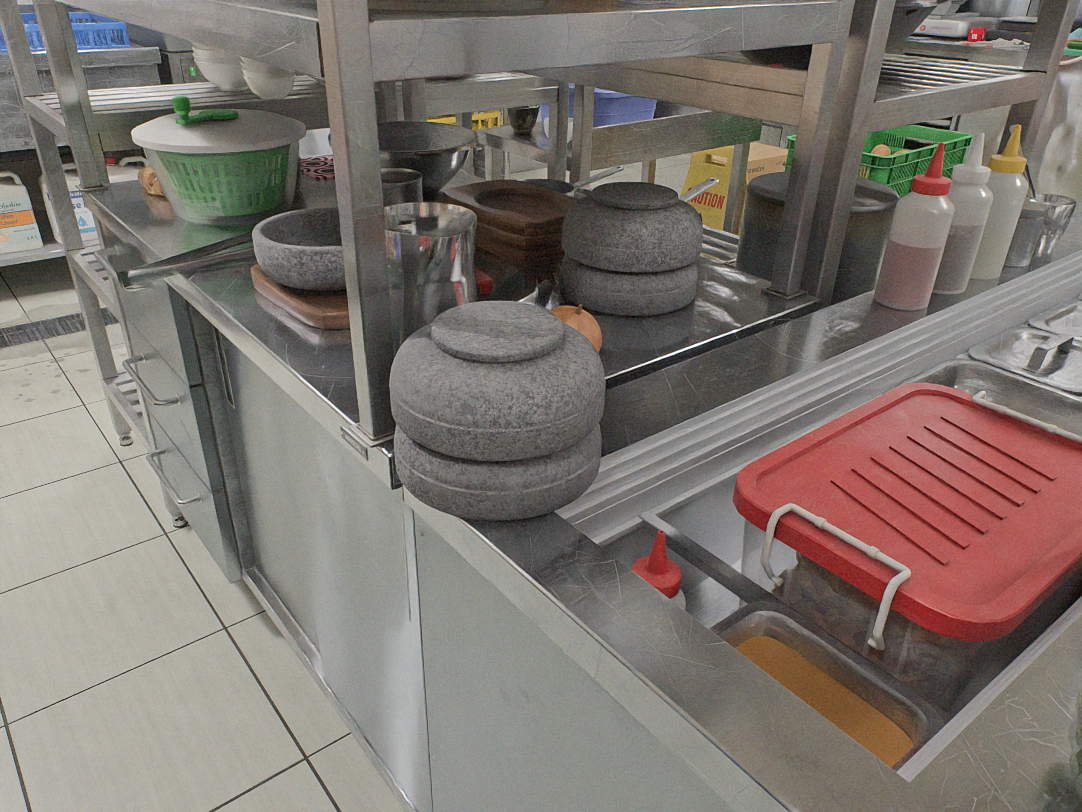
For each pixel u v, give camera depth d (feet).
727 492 3.012
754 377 3.054
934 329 3.650
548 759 2.330
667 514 2.817
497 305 2.427
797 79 3.610
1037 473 2.493
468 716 2.714
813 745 1.650
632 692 1.836
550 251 4.077
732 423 2.899
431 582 2.637
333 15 2.012
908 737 2.047
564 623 1.986
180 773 4.736
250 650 5.550
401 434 2.351
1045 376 3.639
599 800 2.158
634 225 3.378
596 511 2.554
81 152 4.991
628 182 3.715
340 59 2.060
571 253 3.553
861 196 4.684
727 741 1.653
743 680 1.791
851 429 2.701
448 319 2.330
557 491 2.266
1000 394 3.659
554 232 4.073
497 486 2.199
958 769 1.611
